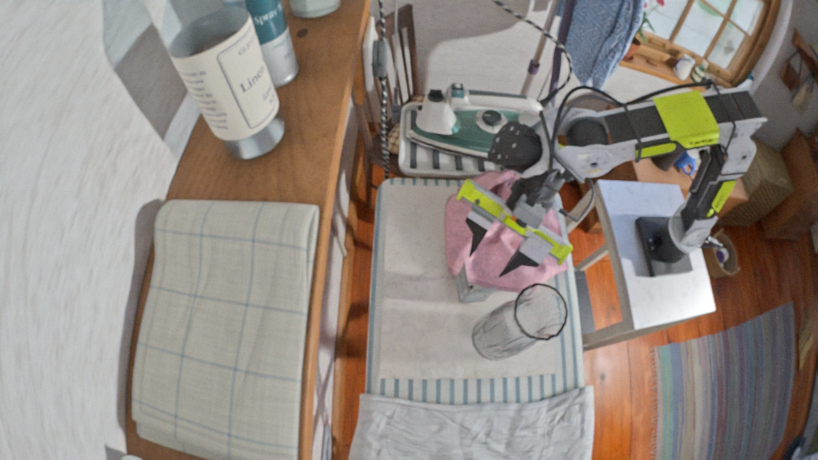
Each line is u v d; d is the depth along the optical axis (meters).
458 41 1.188
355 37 0.378
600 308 1.422
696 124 0.292
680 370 1.264
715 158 0.356
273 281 0.238
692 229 0.497
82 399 0.144
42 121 0.113
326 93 0.332
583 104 1.426
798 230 1.387
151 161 0.252
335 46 0.369
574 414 0.476
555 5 0.767
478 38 1.168
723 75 1.120
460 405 0.492
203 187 0.282
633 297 0.590
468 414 0.485
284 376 0.211
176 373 0.201
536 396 0.499
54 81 0.115
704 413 1.142
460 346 0.535
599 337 0.692
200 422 0.187
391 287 0.575
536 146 0.397
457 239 0.598
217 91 0.213
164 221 0.235
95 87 0.162
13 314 0.088
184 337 0.214
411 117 0.756
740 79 1.072
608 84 1.288
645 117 0.339
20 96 0.081
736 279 1.474
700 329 1.354
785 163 1.231
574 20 0.880
